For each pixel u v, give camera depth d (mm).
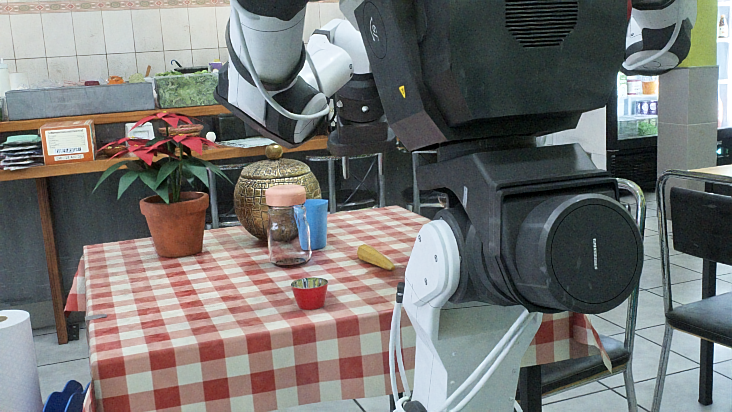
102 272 1592
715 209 1835
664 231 1984
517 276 766
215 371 1167
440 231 879
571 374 1709
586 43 794
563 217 721
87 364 3123
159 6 5648
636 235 742
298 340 1210
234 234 1868
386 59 887
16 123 3390
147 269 1595
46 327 3599
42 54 5426
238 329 1212
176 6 5688
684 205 1920
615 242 736
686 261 4061
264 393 1197
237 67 964
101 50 5557
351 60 1211
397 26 828
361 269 1506
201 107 3657
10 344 1489
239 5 891
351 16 958
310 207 1646
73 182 3539
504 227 761
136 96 3566
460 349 978
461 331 974
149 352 1137
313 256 1622
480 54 762
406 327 1270
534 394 1434
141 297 1406
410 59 827
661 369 2067
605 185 799
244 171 1749
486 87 771
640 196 1767
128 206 3641
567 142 6089
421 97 829
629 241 740
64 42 5464
